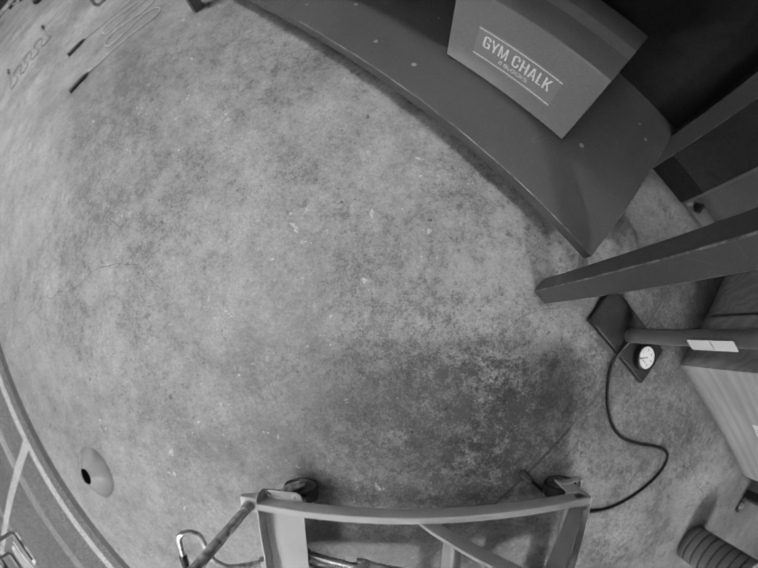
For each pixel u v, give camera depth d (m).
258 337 0.729
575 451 0.688
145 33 0.877
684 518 0.641
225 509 0.673
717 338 0.406
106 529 0.646
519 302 0.735
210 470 0.687
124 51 0.869
